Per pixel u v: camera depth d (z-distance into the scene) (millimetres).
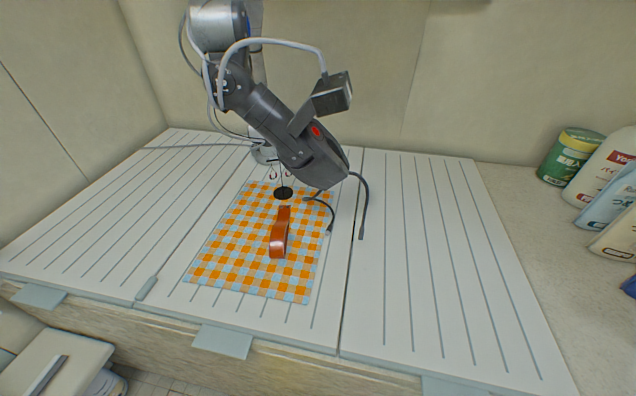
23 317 673
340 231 632
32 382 622
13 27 582
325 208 687
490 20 648
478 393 390
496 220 657
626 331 467
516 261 564
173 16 798
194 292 513
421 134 875
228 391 806
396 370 417
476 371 410
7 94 587
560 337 460
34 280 535
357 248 593
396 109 839
